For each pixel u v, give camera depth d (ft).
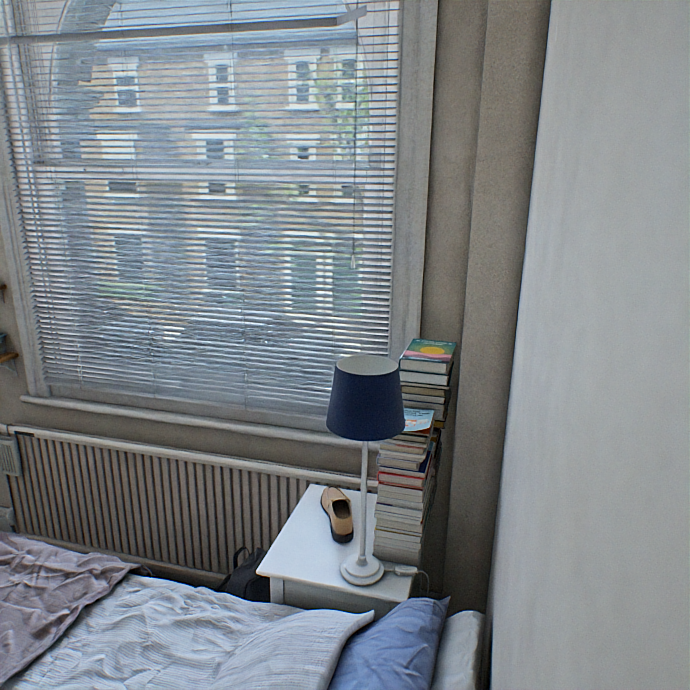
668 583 0.592
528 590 1.907
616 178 1.064
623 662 0.727
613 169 1.102
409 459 4.758
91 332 7.210
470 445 5.029
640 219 0.853
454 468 5.136
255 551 6.542
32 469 7.826
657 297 0.727
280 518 6.969
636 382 0.790
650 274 0.770
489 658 3.985
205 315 6.691
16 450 7.694
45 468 7.754
